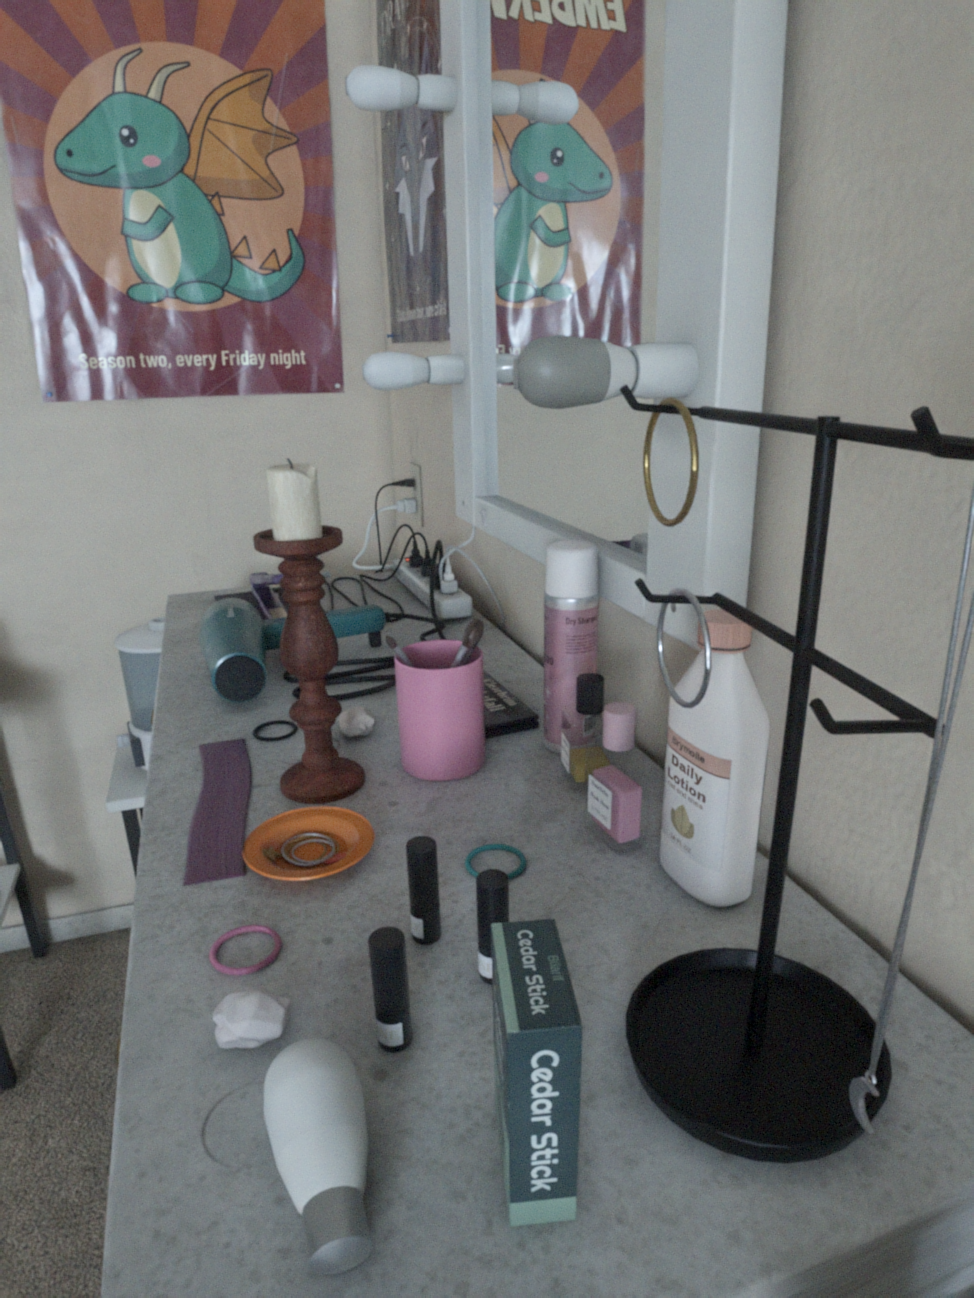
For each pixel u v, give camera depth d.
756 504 0.588
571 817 0.666
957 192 0.396
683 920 0.539
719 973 0.482
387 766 0.757
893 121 0.426
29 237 1.383
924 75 0.402
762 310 0.526
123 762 1.596
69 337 1.455
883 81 0.427
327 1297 0.316
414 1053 0.438
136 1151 0.380
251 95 1.428
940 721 0.241
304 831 0.643
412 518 1.587
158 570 1.637
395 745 0.799
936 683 0.454
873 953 0.502
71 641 1.622
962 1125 0.382
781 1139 0.364
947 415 0.423
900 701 0.290
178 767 0.762
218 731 0.836
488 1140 0.386
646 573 0.663
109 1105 1.381
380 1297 0.316
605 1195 0.357
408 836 0.644
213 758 0.776
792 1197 0.352
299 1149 0.344
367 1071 0.426
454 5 0.892
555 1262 0.329
